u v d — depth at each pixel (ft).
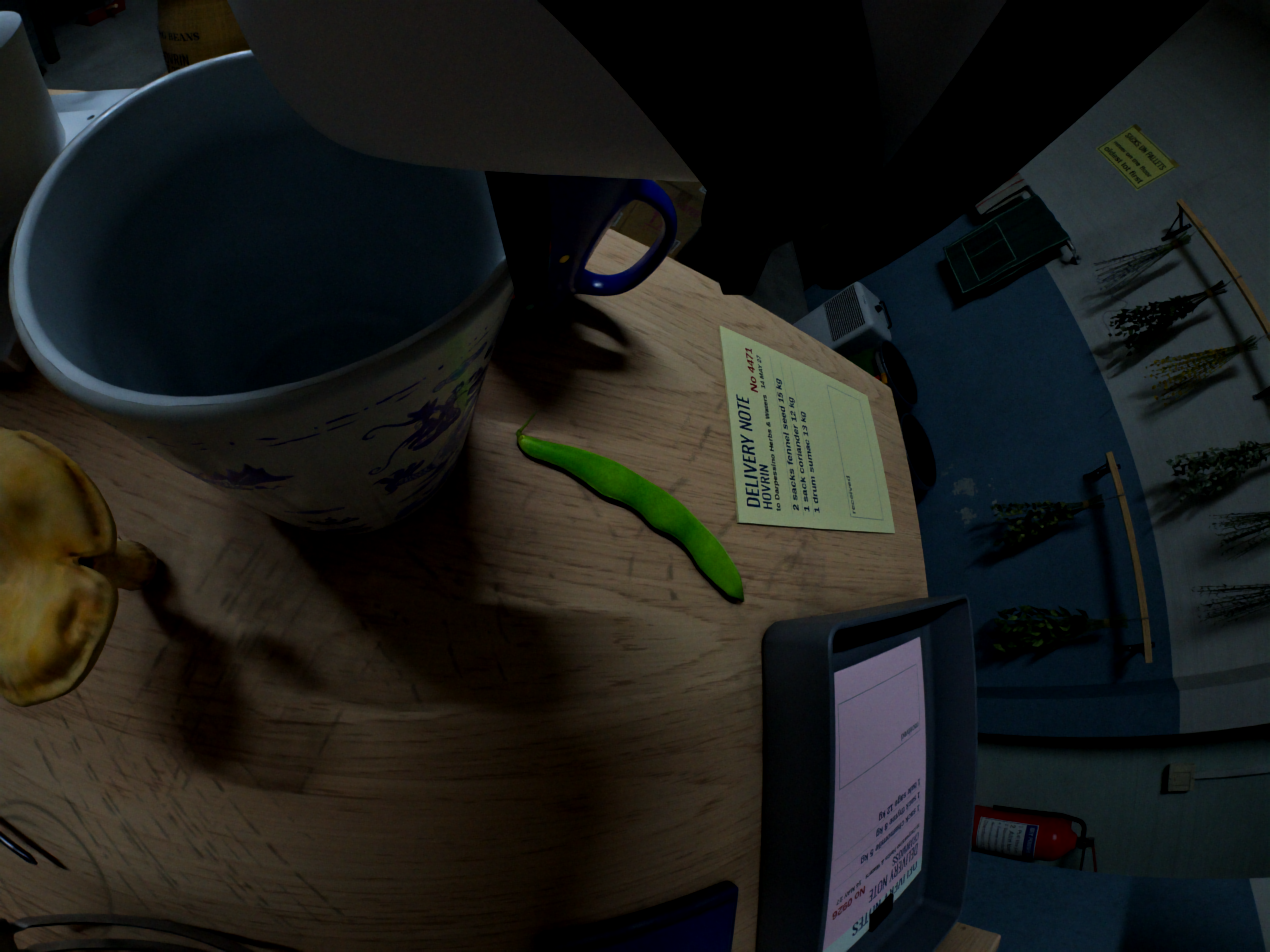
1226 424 1.719
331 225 0.322
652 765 0.520
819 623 0.624
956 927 0.575
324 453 0.176
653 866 0.457
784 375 1.003
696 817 0.521
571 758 0.468
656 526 0.643
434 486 0.432
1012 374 3.951
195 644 0.276
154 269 0.171
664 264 0.895
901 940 0.564
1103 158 2.706
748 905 0.496
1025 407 3.763
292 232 0.299
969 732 0.822
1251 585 1.206
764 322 1.045
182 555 0.294
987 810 2.626
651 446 0.707
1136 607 2.283
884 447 1.224
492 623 0.480
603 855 0.432
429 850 0.332
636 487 0.631
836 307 5.834
